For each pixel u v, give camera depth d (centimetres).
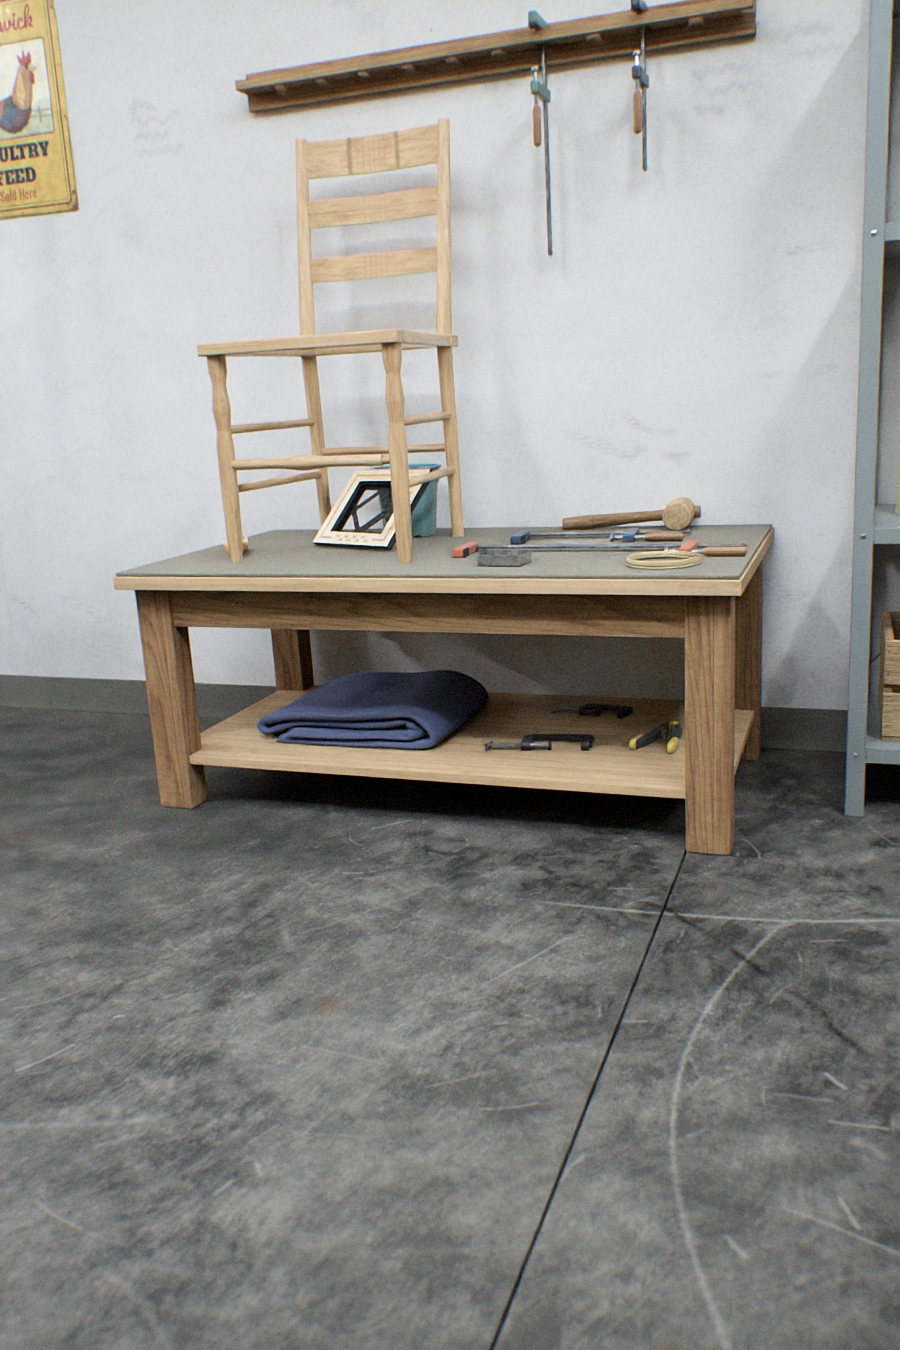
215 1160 130.2
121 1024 160.0
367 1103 139.1
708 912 183.5
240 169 270.8
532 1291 108.9
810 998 156.8
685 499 247.8
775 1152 126.3
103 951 181.8
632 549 223.0
